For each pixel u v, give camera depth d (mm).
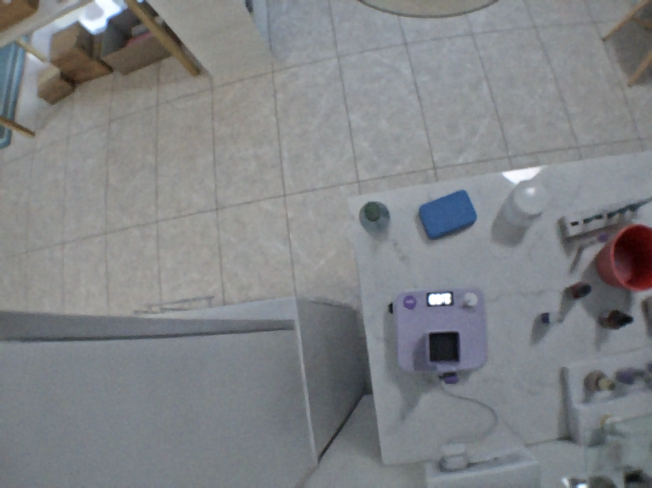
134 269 1834
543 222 693
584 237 673
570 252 675
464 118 1648
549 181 702
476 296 640
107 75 2087
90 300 1861
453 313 643
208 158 1848
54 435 205
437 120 1669
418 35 1751
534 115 1591
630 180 669
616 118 1516
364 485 603
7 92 2285
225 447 414
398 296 666
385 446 684
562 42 1615
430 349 616
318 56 1828
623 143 1495
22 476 176
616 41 1564
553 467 519
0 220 2098
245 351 519
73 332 243
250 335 545
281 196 1746
